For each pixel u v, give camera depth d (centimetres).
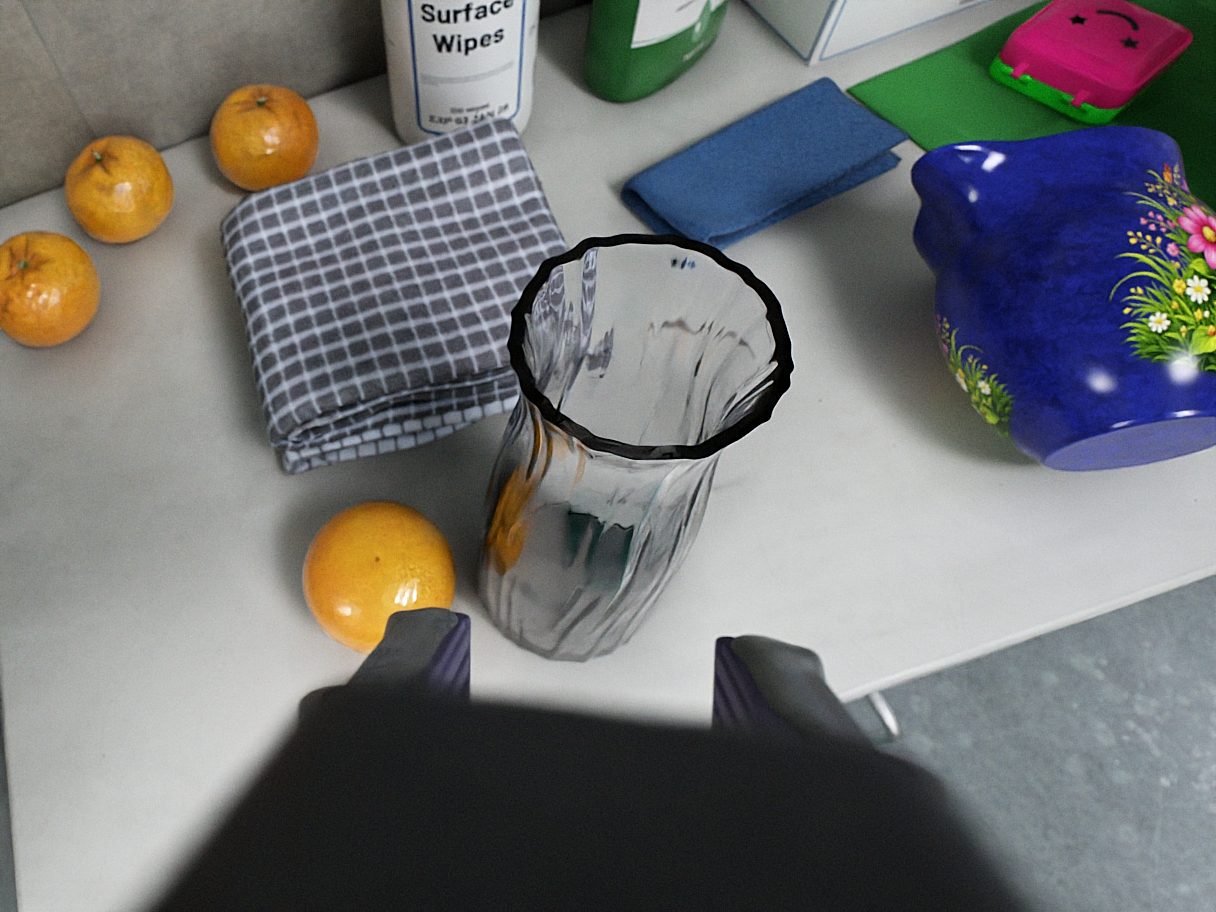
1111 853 95.4
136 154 47.9
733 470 38.1
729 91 49.2
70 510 43.5
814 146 44.2
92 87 50.6
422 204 40.6
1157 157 31.1
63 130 52.6
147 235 52.1
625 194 46.3
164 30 48.8
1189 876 92.9
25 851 35.6
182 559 41.0
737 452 38.5
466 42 42.2
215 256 50.2
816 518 36.4
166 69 51.0
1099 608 32.7
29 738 38.0
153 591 40.4
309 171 52.2
